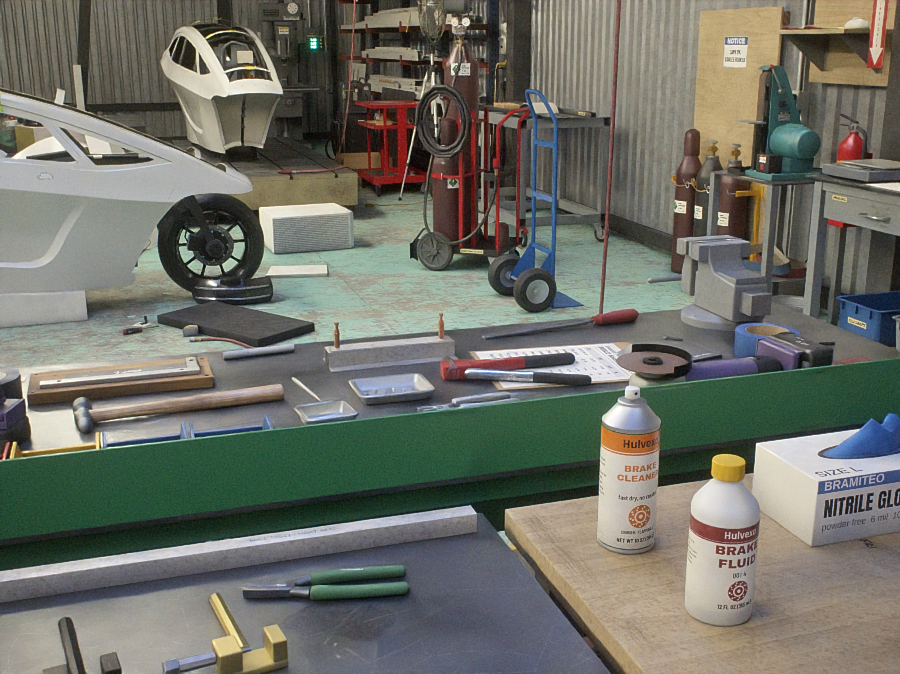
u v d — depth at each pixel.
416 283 6.533
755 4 6.150
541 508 1.323
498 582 1.143
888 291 5.048
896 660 0.997
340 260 7.223
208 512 1.317
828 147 5.636
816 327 2.148
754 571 1.053
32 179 5.351
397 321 5.652
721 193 6.188
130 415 1.630
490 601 1.104
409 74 12.845
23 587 1.107
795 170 5.199
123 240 5.720
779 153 5.265
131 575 1.140
